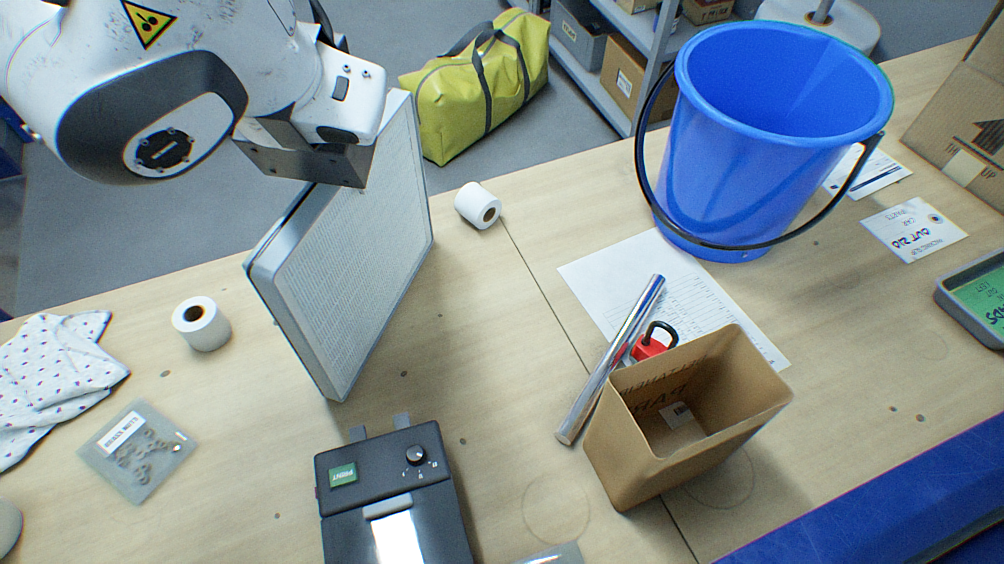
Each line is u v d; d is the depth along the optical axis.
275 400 0.729
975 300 0.823
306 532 0.635
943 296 0.808
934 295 0.823
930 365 0.767
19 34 0.303
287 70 0.382
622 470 0.583
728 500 0.659
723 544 0.631
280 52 0.361
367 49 2.802
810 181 0.720
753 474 0.677
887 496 0.451
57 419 0.697
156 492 0.660
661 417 0.719
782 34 0.790
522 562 0.618
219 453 0.688
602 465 0.643
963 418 0.722
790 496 0.663
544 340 0.786
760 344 0.784
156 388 0.738
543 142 2.394
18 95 0.308
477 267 0.862
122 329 0.791
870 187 0.968
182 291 0.831
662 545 0.630
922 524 0.439
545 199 0.949
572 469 0.679
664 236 0.901
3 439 0.691
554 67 2.723
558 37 2.634
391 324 0.799
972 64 0.894
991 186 0.932
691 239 0.823
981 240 0.902
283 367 0.758
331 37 0.466
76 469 0.675
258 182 2.236
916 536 0.434
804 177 0.707
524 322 0.803
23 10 0.306
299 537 0.632
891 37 1.593
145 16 0.294
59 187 2.209
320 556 0.620
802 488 0.668
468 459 0.685
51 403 0.699
